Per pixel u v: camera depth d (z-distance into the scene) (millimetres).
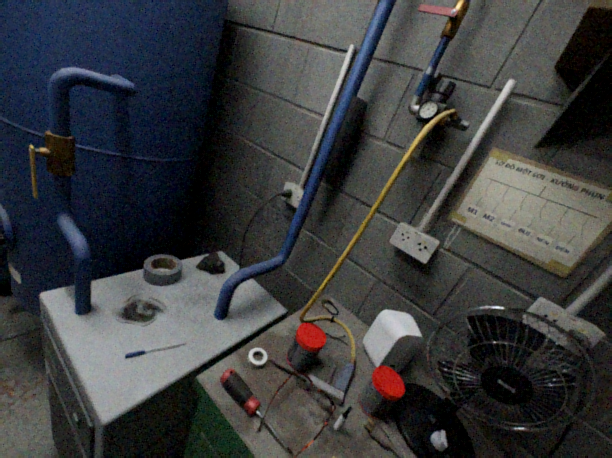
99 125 703
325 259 983
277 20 947
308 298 1059
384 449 549
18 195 762
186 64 767
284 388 586
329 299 948
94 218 817
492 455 625
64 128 557
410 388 696
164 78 736
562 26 549
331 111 866
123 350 625
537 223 614
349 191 884
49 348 655
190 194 1101
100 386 545
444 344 781
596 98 537
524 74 594
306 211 868
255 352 630
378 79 777
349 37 807
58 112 537
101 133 714
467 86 660
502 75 618
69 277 887
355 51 803
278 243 1108
